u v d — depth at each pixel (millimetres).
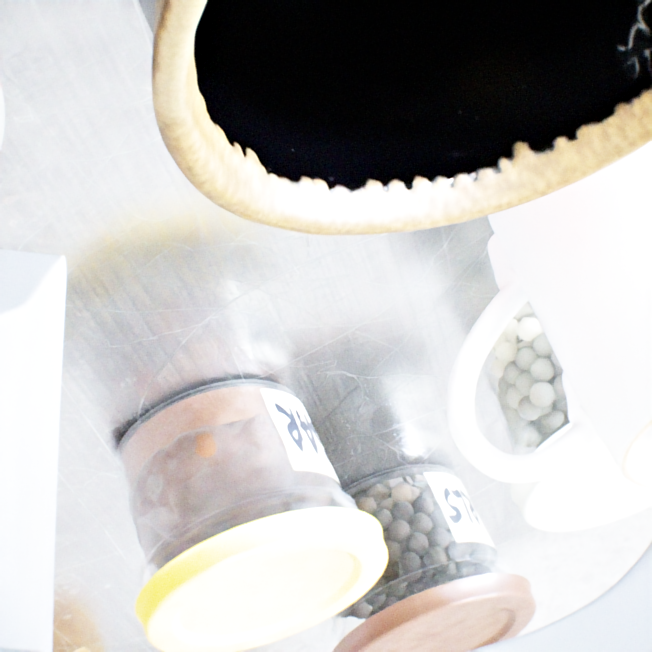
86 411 473
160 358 463
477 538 572
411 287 479
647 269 344
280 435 478
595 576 703
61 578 563
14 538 146
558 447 364
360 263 458
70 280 416
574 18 298
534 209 366
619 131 288
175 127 236
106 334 443
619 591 100
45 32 337
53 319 156
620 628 96
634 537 708
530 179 291
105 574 573
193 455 470
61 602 580
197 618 478
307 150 280
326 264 452
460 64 302
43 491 162
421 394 540
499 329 385
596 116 290
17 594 149
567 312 358
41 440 156
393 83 299
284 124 280
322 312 473
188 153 243
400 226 285
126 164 384
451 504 576
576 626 95
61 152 372
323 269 454
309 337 483
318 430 536
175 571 452
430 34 306
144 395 477
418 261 468
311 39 300
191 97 237
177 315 447
